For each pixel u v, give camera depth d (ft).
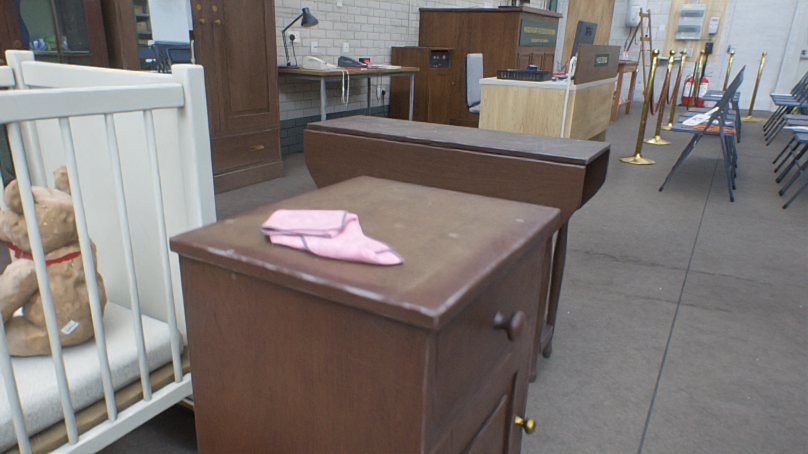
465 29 20.482
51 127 4.040
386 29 19.498
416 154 5.346
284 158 15.701
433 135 5.506
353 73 14.864
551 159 4.780
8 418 2.881
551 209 2.678
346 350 1.887
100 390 3.290
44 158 4.195
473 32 20.364
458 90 21.252
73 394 3.149
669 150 19.083
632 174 15.269
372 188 2.939
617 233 10.370
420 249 2.102
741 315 7.325
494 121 13.521
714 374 5.968
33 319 3.251
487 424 2.499
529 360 2.922
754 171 16.170
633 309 7.373
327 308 1.878
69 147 2.723
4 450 2.906
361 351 1.853
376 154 5.572
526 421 2.878
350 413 1.960
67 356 3.365
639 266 8.836
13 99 2.464
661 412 5.309
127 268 3.137
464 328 1.963
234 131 12.057
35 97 2.537
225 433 2.370
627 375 5.883
